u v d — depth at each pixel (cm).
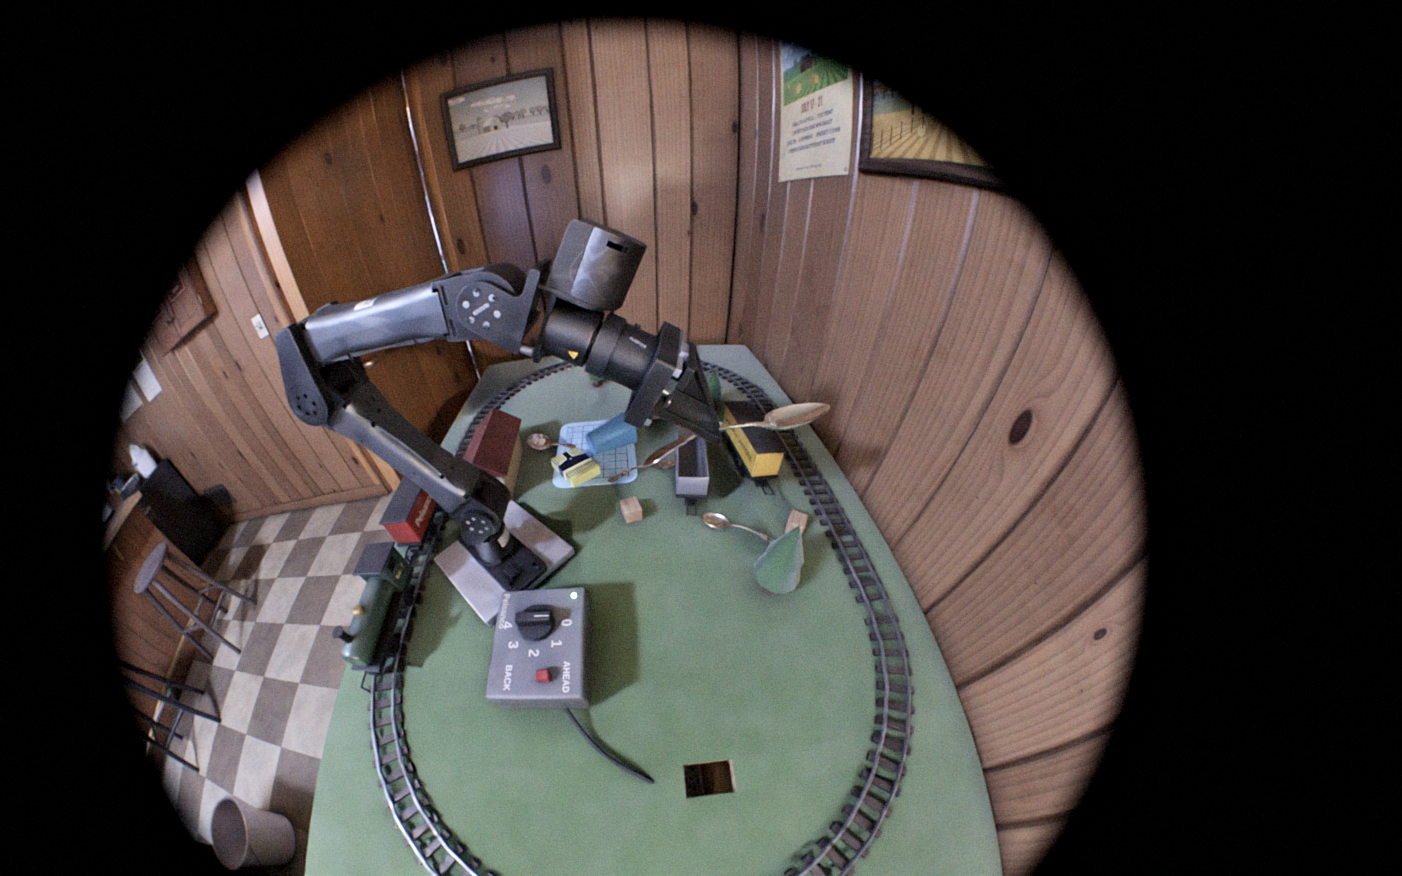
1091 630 17.5
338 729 39.4
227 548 176.9
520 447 75.9
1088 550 18.4
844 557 53.3
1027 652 26.2
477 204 88.3
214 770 82.6
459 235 95.6
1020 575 28.0
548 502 66.4
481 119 63.4
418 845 30.6
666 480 68.3
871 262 44.5
